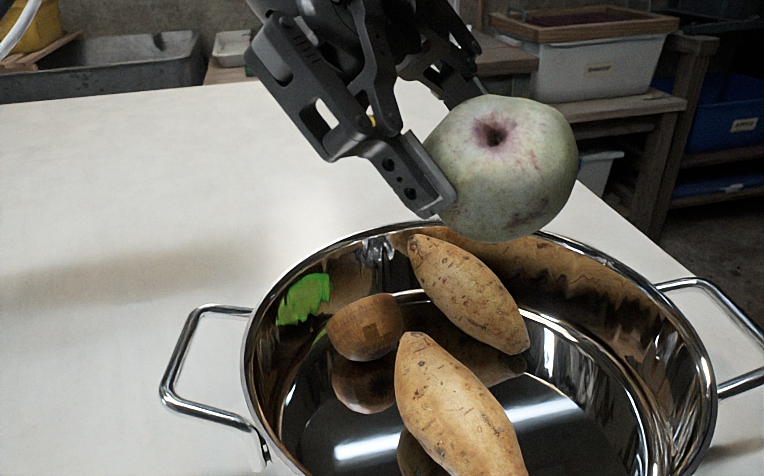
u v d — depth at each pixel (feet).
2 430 1.125
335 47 0.758
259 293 1.516
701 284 1.091
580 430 1.047
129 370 1.267
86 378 1.249
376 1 0.758
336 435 1.067
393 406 1.125
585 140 6.436
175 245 1.776
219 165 2.377
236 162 2.398
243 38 5.809
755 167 7.472
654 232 6.425
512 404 1.113
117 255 1.737
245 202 2.035
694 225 6.970
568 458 0.994
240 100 3.299
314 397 1.157
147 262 1.690
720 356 1.213
